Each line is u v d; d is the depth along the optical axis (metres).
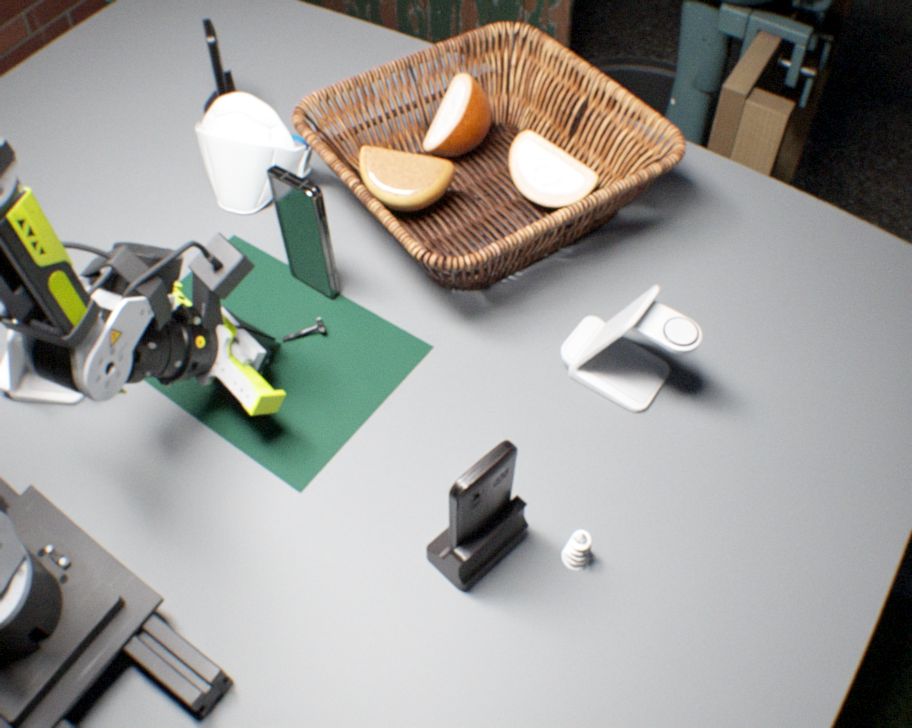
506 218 0.968
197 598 0.703
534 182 0.937
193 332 0.716
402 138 1.009
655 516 0.744
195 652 0.634
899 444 0.782
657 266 0.922
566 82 0.986
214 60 0.967
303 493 0.763
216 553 0.728
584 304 0.890
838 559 0.713
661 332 0.738
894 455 0.775
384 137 0.999
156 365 0.677
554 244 0.907
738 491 0.757
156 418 0.812
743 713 0.637
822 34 1.366
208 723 0.638
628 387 0.816
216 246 0.709
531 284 0.908
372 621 0.691
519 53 1.026
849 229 0.960
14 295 0.570
